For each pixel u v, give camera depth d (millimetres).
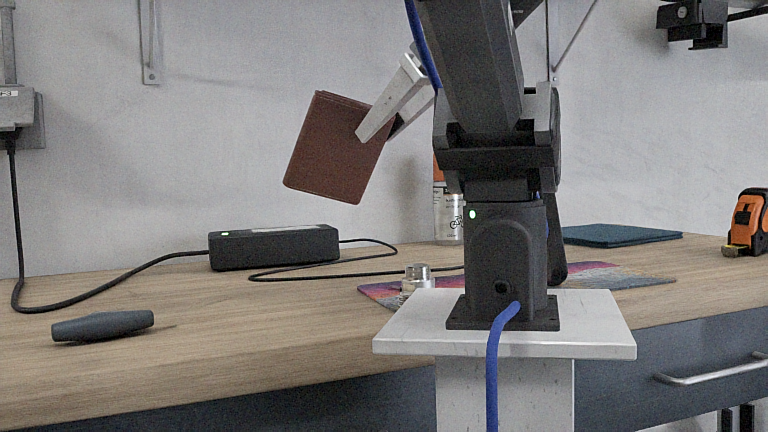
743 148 1541
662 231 1154
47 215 1014
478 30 379
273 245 993
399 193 1227
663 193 1459
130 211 1058
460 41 389
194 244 1099
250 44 1108
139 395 546
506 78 419
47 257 1018
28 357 572
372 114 671
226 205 1114
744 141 1540
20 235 948
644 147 1430
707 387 804
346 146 700
